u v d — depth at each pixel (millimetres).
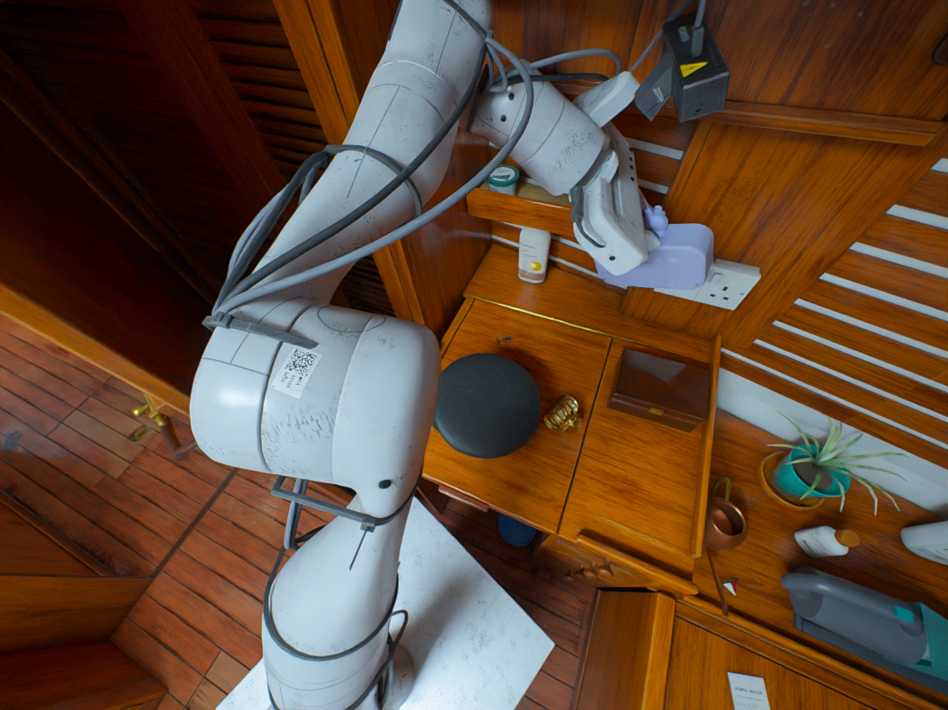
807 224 546
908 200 482
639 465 660
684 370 690
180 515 1403
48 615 1015
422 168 233
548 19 417
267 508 1396
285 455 155
